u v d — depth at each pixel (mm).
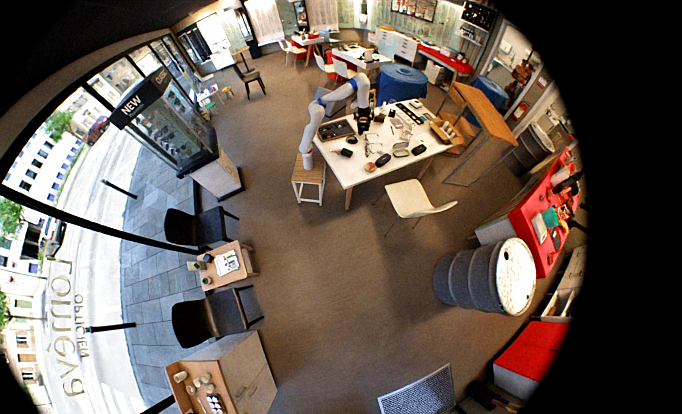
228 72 4529
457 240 1378
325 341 1453
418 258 1475
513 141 627
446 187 1603
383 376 1145
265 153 2514
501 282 547
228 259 1580
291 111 2752
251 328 1682
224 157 2039
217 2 2455
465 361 861
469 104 902
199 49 3967
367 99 726
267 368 1364
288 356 1480
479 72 1204
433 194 1633
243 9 2716
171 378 768
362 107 781
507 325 754
